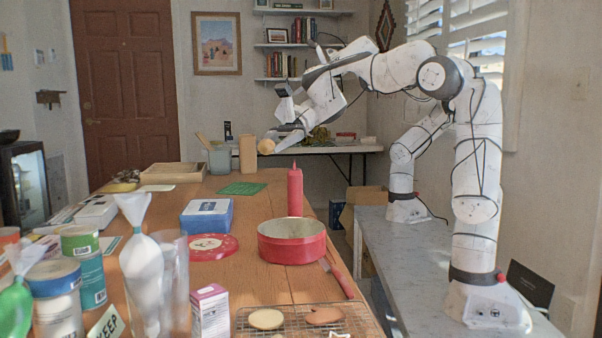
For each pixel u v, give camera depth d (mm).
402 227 1874
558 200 1583
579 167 1478
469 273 1078
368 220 1980
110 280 952
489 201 974
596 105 1398
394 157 1844
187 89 3802
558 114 1569
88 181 3845
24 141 2999
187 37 3716
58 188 3565
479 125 1009
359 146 3377
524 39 1722
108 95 3727
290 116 1285
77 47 3616
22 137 3214
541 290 1670
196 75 3774
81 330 717
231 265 1030
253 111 3918
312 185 4133
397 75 1134
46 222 1301
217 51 3758
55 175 3492
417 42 1103
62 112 3700
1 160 2608
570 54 1502
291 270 999
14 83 3134
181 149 3888
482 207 973
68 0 3544
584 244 1466
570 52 1502
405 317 1124
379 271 1481
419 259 1514
